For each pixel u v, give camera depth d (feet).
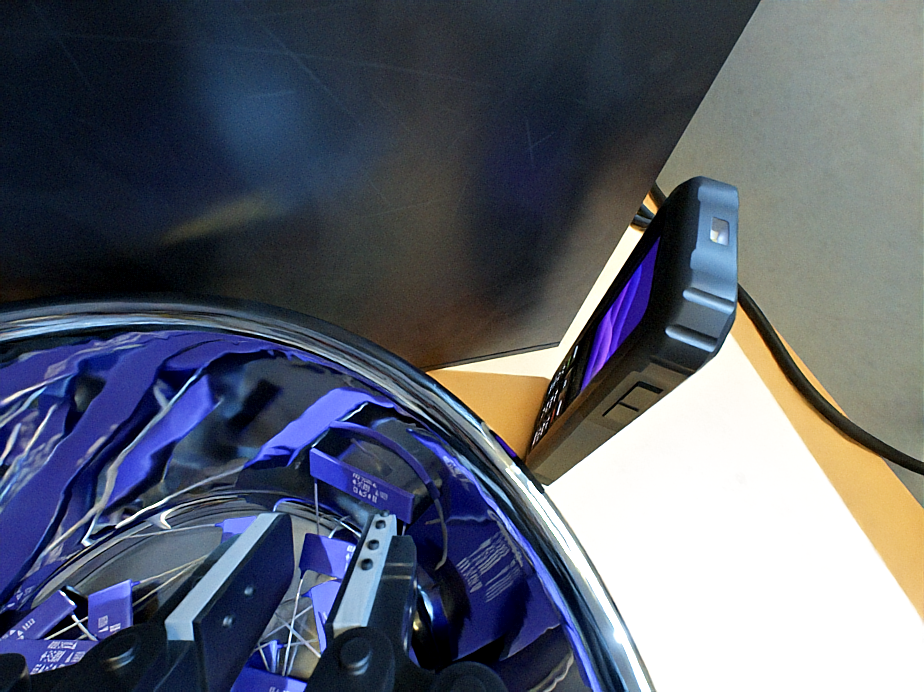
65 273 0.346
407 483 0.422
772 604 0.539
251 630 0.287
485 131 0.335
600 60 0.309
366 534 0.311
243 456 0.507
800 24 1.033
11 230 0.303
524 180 0.389
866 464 0.665
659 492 0.608
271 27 0.241
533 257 0.495
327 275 0.429
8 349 0.329
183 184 0.307
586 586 0.249
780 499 0.619
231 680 0.262
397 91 0.290
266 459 0.511
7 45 0.218
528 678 0.325
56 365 0.356
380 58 0.270
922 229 0.849
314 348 0.336
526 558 0.284
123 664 0.201
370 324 0.525
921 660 0.520
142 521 0.513
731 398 0.712
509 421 0.650
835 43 0.963
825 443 0.680
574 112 0.341
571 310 0.633
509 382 0.689
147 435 0.453
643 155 0.401
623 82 0.330
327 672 0.197
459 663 0.202
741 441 0.667
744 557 0.569
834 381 1.052
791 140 1.088
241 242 0.365
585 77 0.318
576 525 0.572
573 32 0.287
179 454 0.487
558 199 0.422
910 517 0.622
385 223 0.390
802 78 1.043
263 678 0.431
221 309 0.338
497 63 0.292
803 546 0.584
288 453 0.499
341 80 0.275
